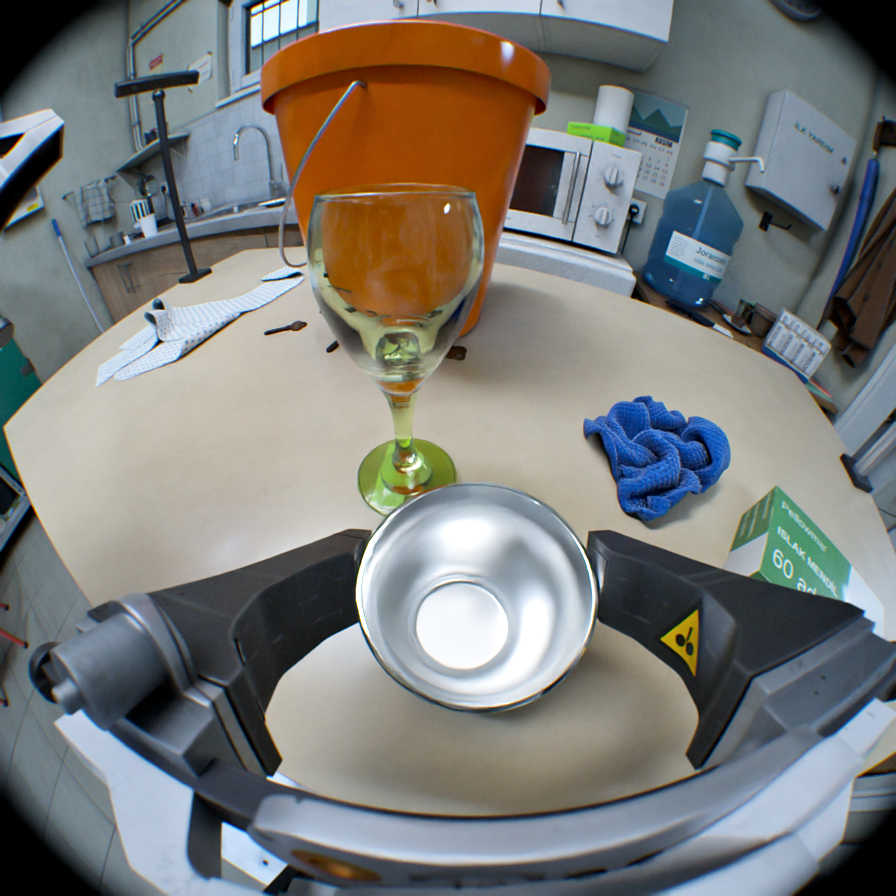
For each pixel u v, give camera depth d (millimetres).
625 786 87
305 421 236
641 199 785
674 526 193
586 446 239
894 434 170
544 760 101
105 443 200
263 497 188
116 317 1231
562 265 591
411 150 157
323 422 237
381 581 100
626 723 111
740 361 405
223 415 235
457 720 116
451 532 127
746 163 520
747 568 135
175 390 255
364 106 127
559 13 282
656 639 65
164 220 960
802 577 115
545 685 70
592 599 87
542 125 707
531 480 214
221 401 246
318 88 115
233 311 363
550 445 237
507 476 215
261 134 845
